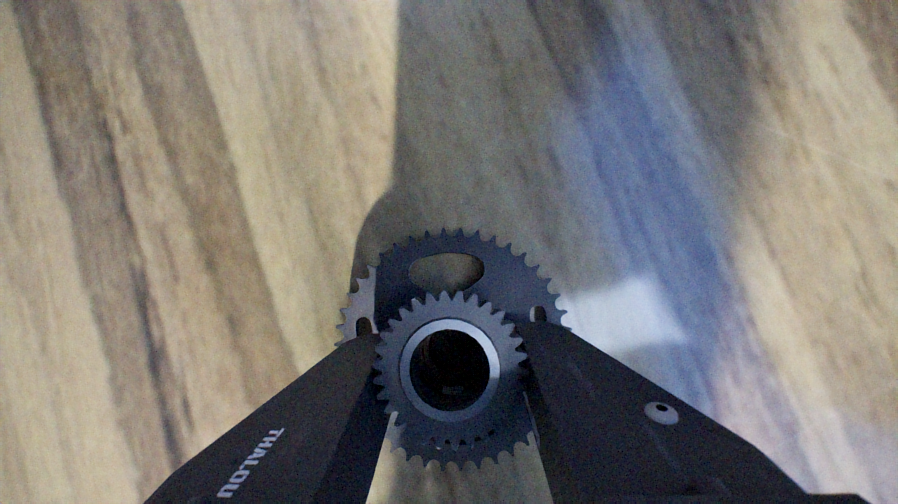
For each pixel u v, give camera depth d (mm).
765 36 146
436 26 154
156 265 152
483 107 150
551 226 144
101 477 146
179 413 146
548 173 146
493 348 95
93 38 163
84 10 164
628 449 62
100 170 157
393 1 156
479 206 147
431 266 146
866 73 143
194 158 155
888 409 132
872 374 133
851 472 131
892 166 139
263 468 67
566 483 64
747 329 137
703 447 61
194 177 154
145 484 144
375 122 152
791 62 145
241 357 147
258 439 76
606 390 79
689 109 145
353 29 156
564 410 74
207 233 152
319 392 90
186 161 155
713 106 145
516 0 153
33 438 149
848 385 133
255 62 157
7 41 165
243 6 160
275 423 80
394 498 139
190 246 152
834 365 134
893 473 130
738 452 59
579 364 90
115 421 147
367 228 148
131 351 149
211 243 152
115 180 156
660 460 59
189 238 152
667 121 145
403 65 154
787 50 145
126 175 156
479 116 150
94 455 147
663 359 138
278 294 148
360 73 154
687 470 57
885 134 140
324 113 154
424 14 155
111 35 162
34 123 161
